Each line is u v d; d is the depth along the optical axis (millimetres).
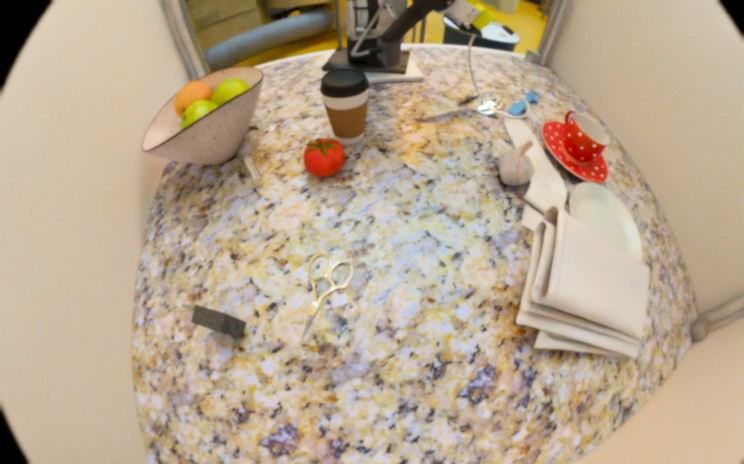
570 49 466
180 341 243
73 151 134
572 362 243
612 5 240
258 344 251
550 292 197
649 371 223
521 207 333
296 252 298
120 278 236
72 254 146
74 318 134
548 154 387
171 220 315
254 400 224
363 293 279
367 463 202
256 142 380
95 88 144
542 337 229
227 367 237
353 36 397
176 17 270
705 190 218
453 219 321
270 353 247
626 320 211
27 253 66
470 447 208
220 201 329
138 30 186
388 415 225
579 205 332
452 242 307
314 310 266
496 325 265
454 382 240
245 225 312
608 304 208
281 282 282
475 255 300
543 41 518
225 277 281
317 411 224
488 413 224
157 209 325
